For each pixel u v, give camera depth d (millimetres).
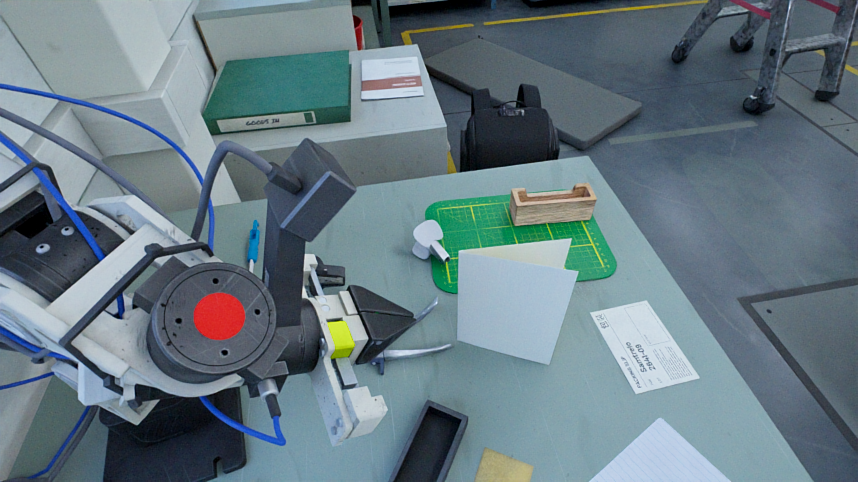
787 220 1730
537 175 708
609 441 429
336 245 621
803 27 2926
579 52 2791
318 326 314
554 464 417
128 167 696
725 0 2288
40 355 307
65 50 563
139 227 263
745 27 2616
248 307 227
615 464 414
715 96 2375
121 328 230
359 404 288
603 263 577
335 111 966
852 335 1380
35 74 571
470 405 459
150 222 252
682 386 463
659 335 504
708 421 438
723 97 2365
